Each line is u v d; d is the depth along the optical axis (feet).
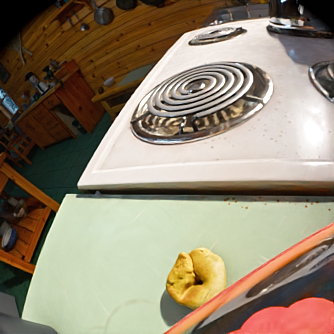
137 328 0.475
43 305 0.642
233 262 0.483
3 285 5.725
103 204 0.804
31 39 5.488
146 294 0.525
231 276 0.465
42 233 6.103
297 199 0.494
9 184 11.766
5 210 7.657
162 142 0.814
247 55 1.043
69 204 0.919
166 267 0.549
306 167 0.485
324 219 0.431
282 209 0.500
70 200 0.933
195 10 4.396
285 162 0.523
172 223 0.622
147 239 0.626
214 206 0.595
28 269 4.812
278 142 0.593
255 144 0.627
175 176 0.664
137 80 5.974
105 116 9.056
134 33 5.525
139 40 5.785
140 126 0.972
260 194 0.586
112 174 0.817
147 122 1.051
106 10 4.505
